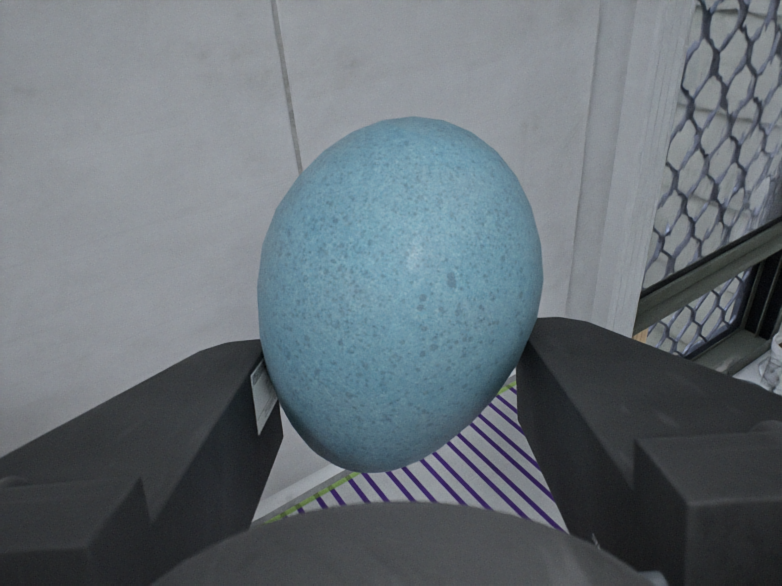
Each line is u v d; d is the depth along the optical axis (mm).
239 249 296
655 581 63
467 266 103
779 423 71
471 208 104
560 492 107
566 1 344
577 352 115
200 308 298
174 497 78
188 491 83
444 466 402
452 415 115
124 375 290
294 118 283
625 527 74
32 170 231
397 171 105
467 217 104
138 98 241
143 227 264
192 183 268
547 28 345
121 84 235
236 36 252
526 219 114
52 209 241
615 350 115
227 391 110
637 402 93
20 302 249
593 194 453
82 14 219
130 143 247
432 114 326
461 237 103
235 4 246
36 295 252
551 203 415
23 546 58
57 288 255
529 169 388
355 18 278
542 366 113
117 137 243
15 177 229
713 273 854
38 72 219
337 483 396
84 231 251
